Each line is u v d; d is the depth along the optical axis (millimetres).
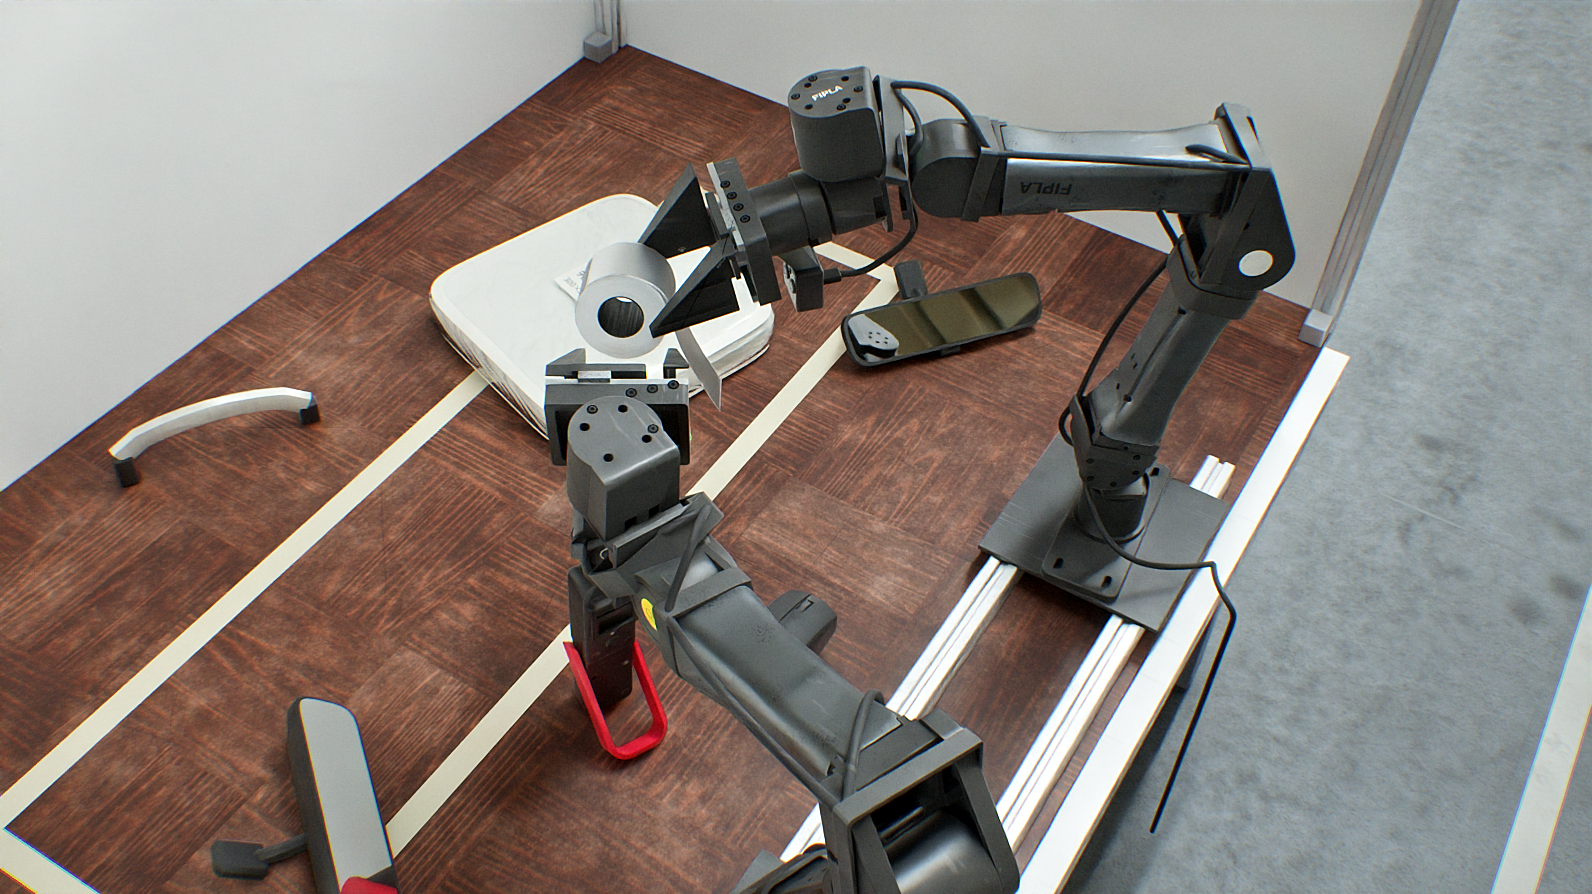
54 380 1552
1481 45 3539
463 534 1531
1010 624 1474
